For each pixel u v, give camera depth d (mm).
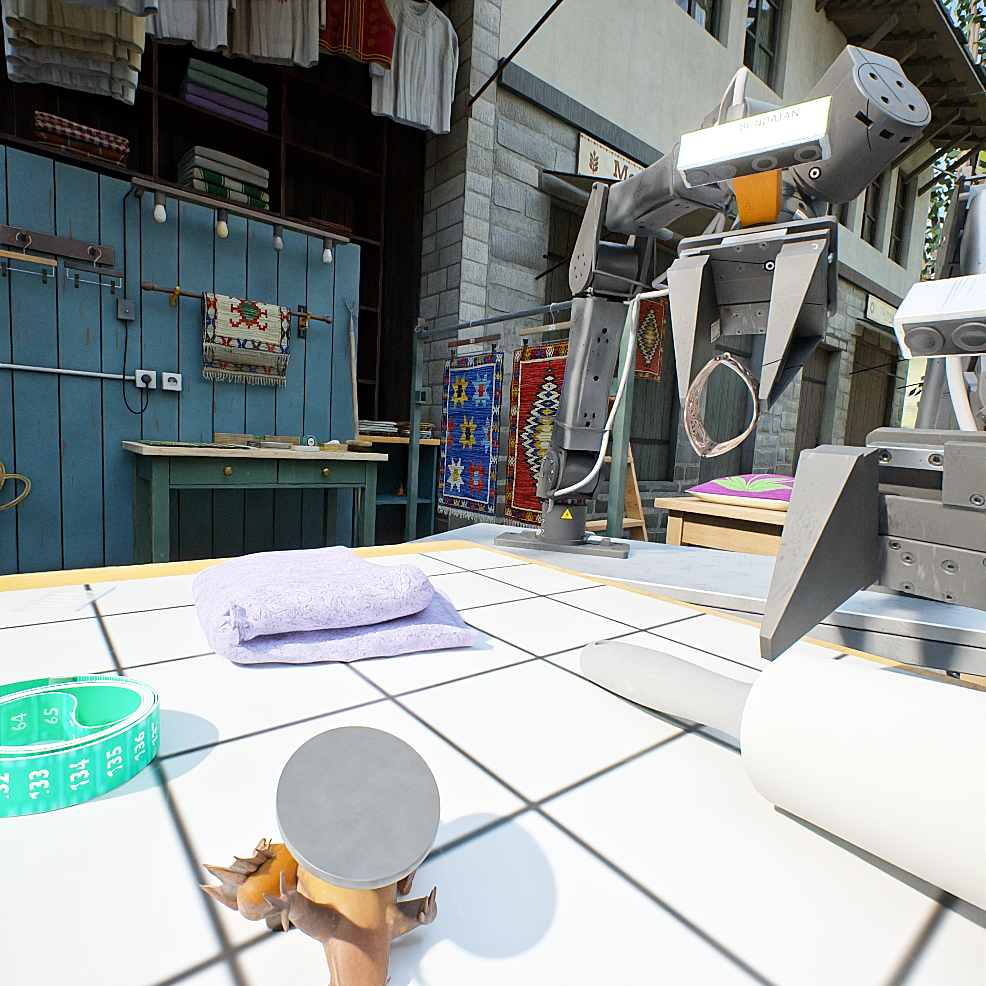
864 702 162
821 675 179
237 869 136
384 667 301
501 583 494
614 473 1946
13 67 2058
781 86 5488
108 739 186
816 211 422
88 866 156
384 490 3830
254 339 2657
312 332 2934
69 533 2395
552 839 176
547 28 3641
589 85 3918
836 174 388
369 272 4130
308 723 239
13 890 147
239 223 2664
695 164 384
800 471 262
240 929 139
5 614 350
